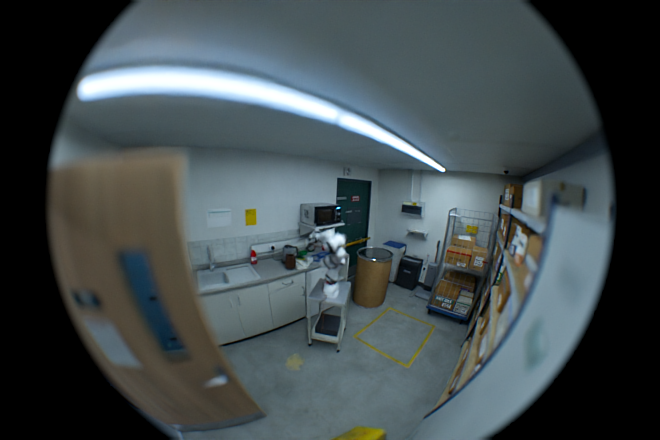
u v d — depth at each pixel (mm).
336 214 2476
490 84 322
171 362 309
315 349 1606
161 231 370
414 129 979
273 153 2118
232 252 1873
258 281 1614
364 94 633
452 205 2582
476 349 811
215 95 561
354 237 3454
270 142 1566
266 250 2143
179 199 409
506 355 257
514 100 324
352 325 2070
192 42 221
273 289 1763
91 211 167
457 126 769
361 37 303
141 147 1007
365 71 460
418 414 579
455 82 400
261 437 360
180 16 113
